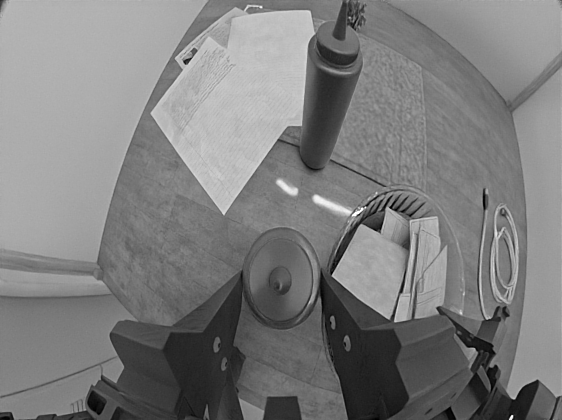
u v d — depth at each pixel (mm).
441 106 299
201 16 403
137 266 300
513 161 254
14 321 176
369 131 297
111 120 282
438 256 196
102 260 311
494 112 284
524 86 185
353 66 132
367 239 230
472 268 240
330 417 232
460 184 269
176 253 297
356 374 66
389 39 338
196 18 404
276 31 354
